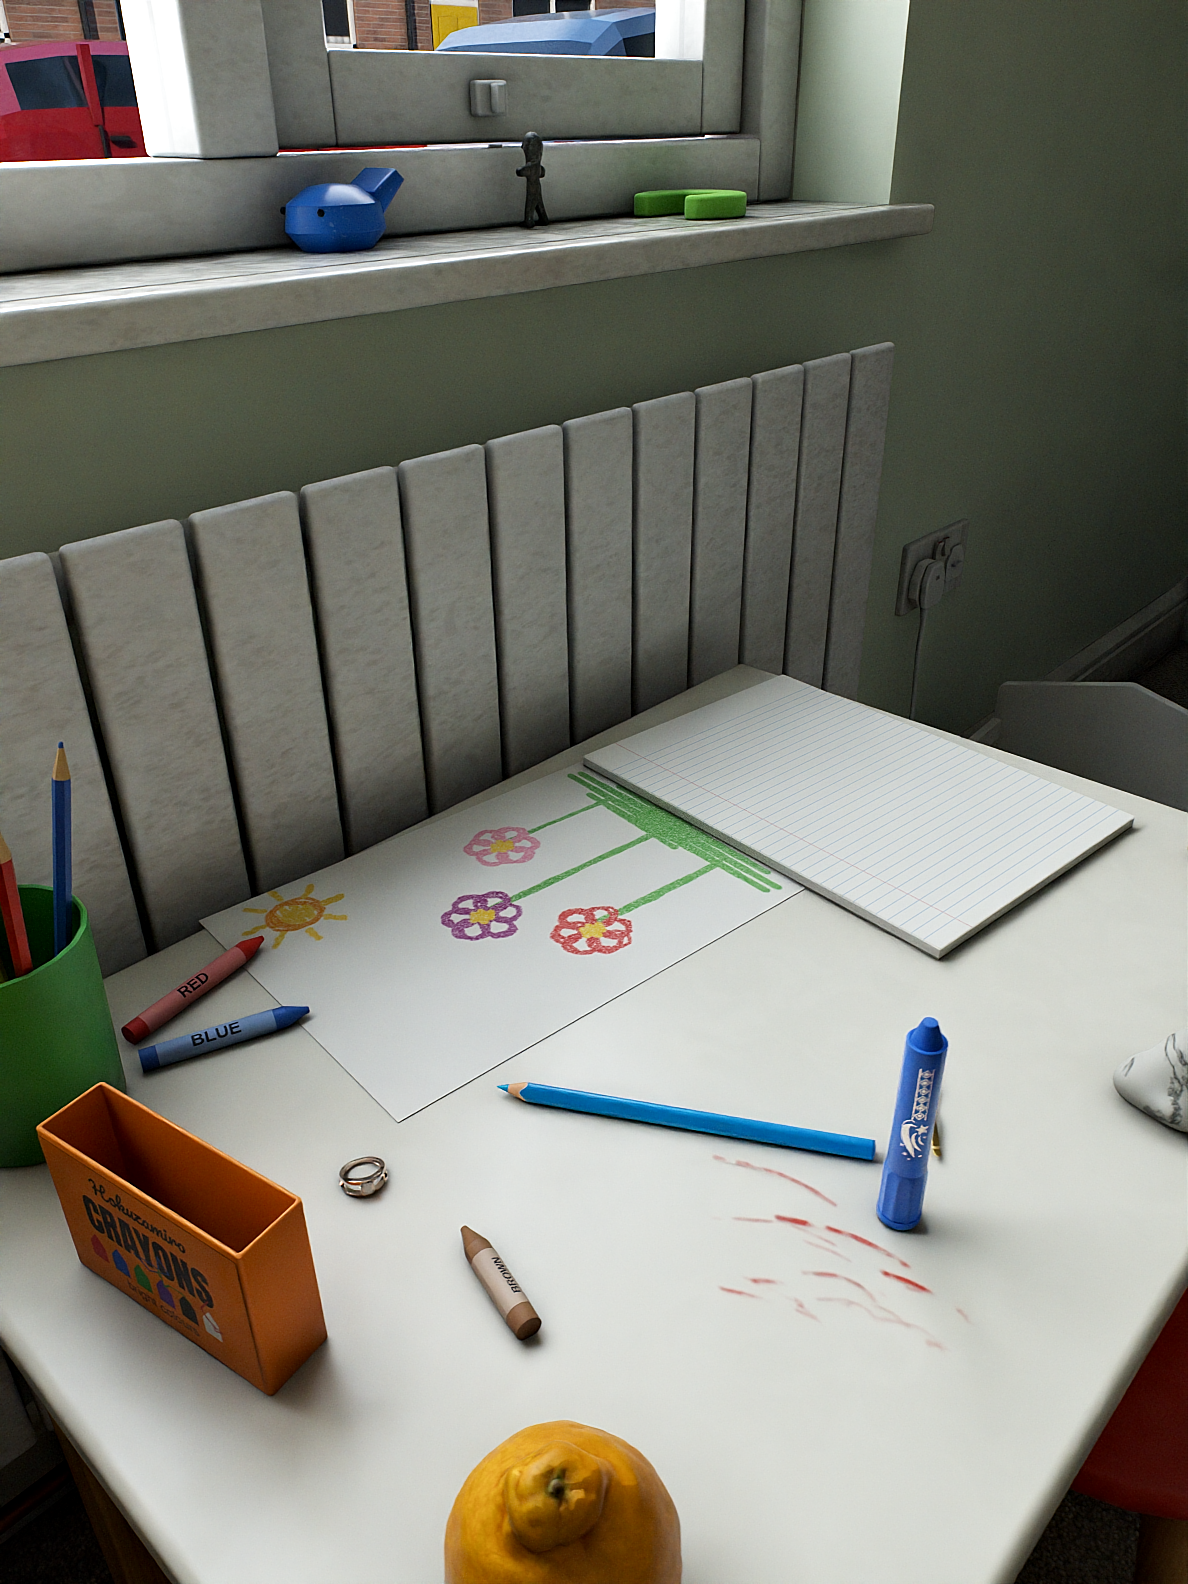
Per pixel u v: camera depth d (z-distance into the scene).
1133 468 1.837
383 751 0.776
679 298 0.961
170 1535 0.391
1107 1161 0.525
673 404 0.872
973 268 1.284
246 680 0.681
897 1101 0.468
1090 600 1.893
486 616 0.804
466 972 0.643
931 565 1.387
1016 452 1.514
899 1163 0.477
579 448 0.815
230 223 0.783
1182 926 0.675
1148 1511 0.594
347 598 0.714
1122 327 1.627
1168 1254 0.483
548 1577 0.321
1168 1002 0.618
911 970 0.642
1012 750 1.482
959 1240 0.490
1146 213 1.560
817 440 1.025
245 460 0.727
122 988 0.635
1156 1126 0.543
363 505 0.699
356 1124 0.548
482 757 0.848
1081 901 0.697
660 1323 0.457
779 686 0.938
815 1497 0.400
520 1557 0.324
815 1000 0.622
